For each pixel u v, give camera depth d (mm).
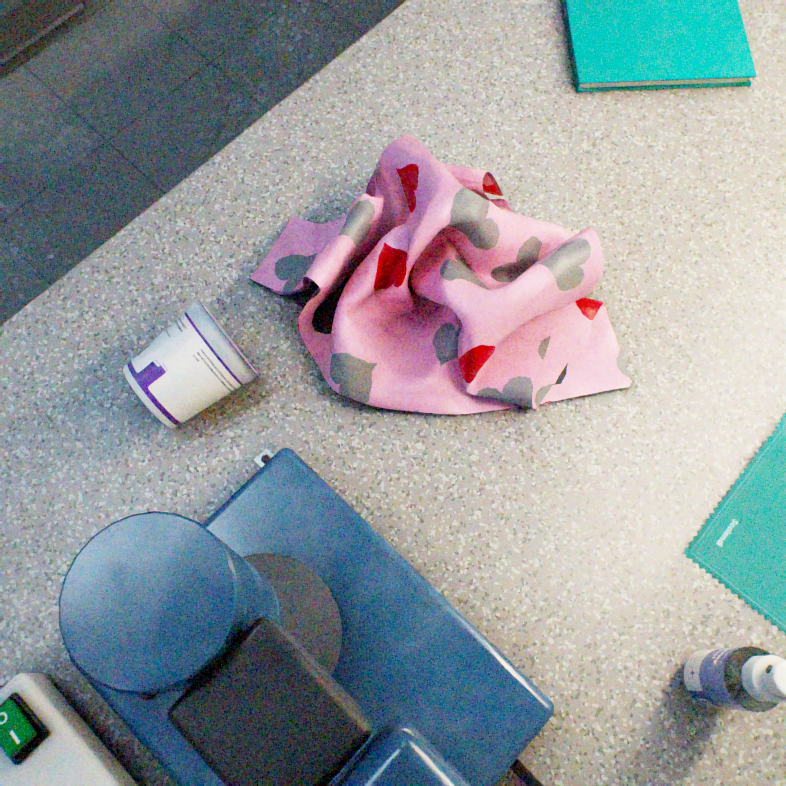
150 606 228
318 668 243
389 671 459
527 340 551
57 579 508
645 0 661
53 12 1785
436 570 513
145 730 447
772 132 632
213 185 610
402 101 638
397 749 203
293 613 439
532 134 629
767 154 625
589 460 539
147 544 234
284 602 441
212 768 224
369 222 526
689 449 542
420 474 534
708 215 606
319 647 433
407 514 525
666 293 583
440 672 459
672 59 641
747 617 505
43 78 1763
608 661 495
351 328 527
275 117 632
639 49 644
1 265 1604
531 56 655
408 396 535
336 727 227
